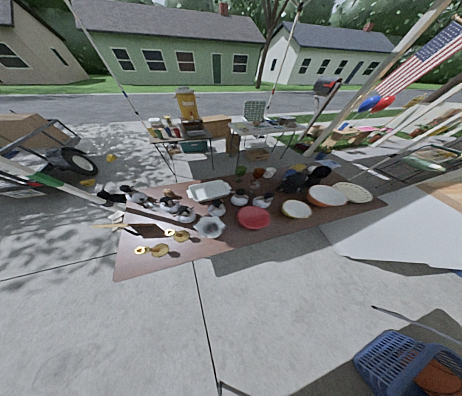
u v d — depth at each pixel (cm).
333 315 90.6
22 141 131.4
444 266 63.0
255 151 244.8
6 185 117.2
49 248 118.6
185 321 86.9
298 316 89.9
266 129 167.2
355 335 84.0
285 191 79.1
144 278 103.7
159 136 138.0
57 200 159.4
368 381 67.3
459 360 63.1
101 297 94.7
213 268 109.9
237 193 63.3
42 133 161.2
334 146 288.2
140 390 68.2
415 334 85.0
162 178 194.5
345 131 243.7
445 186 65.3
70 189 52.7
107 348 77.9
